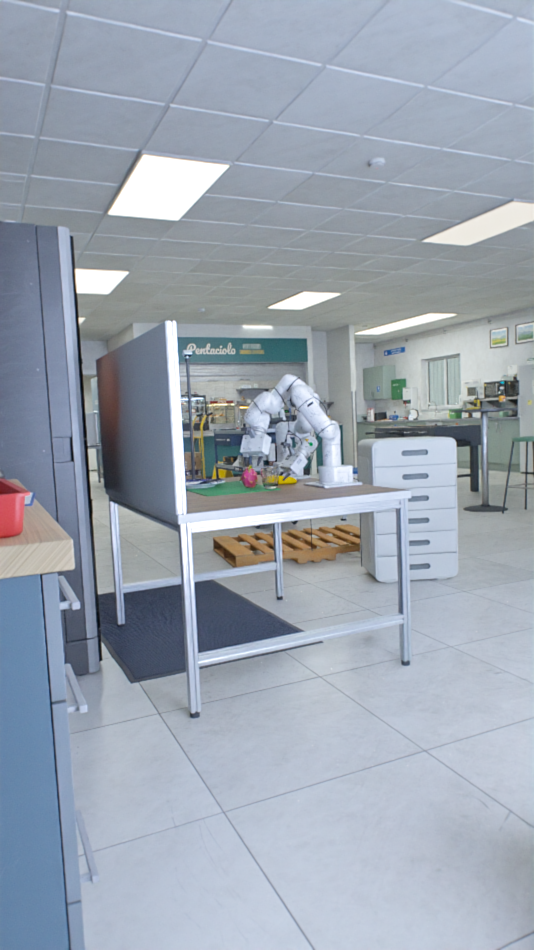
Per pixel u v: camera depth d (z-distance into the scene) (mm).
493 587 3761
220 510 2241
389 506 2556
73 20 2640
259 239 5946
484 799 1713
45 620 766
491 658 2685
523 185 4826
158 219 5236
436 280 8143
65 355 2568
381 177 4535
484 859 1483
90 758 2018
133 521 7027
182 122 3574
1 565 736
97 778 1901
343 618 3309
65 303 2554
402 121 3683
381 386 14125
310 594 3788
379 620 2570
